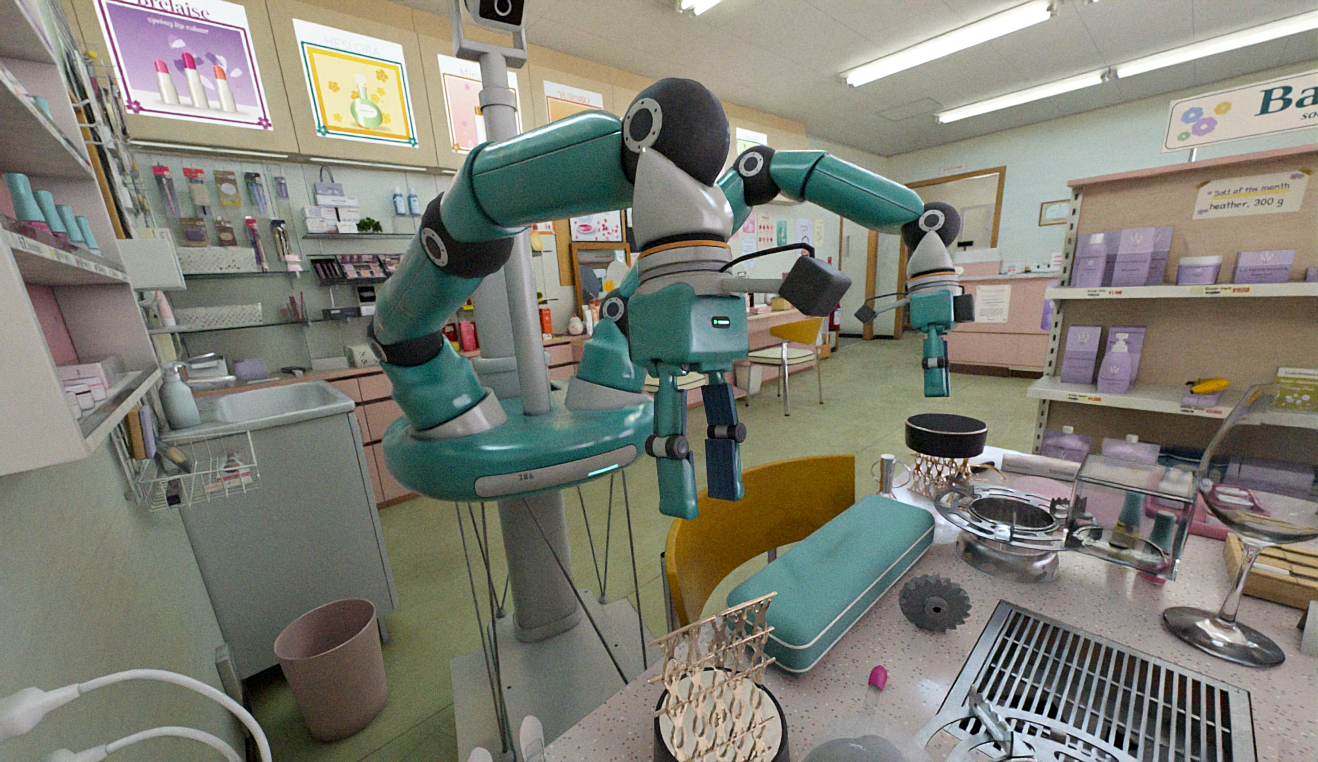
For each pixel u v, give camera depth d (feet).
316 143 7.145
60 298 2.205
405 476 2.485
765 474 2.333
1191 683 1.244
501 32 8.715
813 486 2.406
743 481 2.270
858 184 2.290
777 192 2.610
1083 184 5.190
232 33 6.392
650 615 5.117
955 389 13.141
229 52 6.400
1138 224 5.159
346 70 7.268
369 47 7.417
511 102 2.442
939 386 2.130
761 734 1.059
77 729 1.410
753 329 13.118
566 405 2.966
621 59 10.097
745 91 12.348
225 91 6.431
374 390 7.715
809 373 16.390
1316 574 1.470
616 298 2.873
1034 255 17.917
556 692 3.367
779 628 1.311
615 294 2.898
